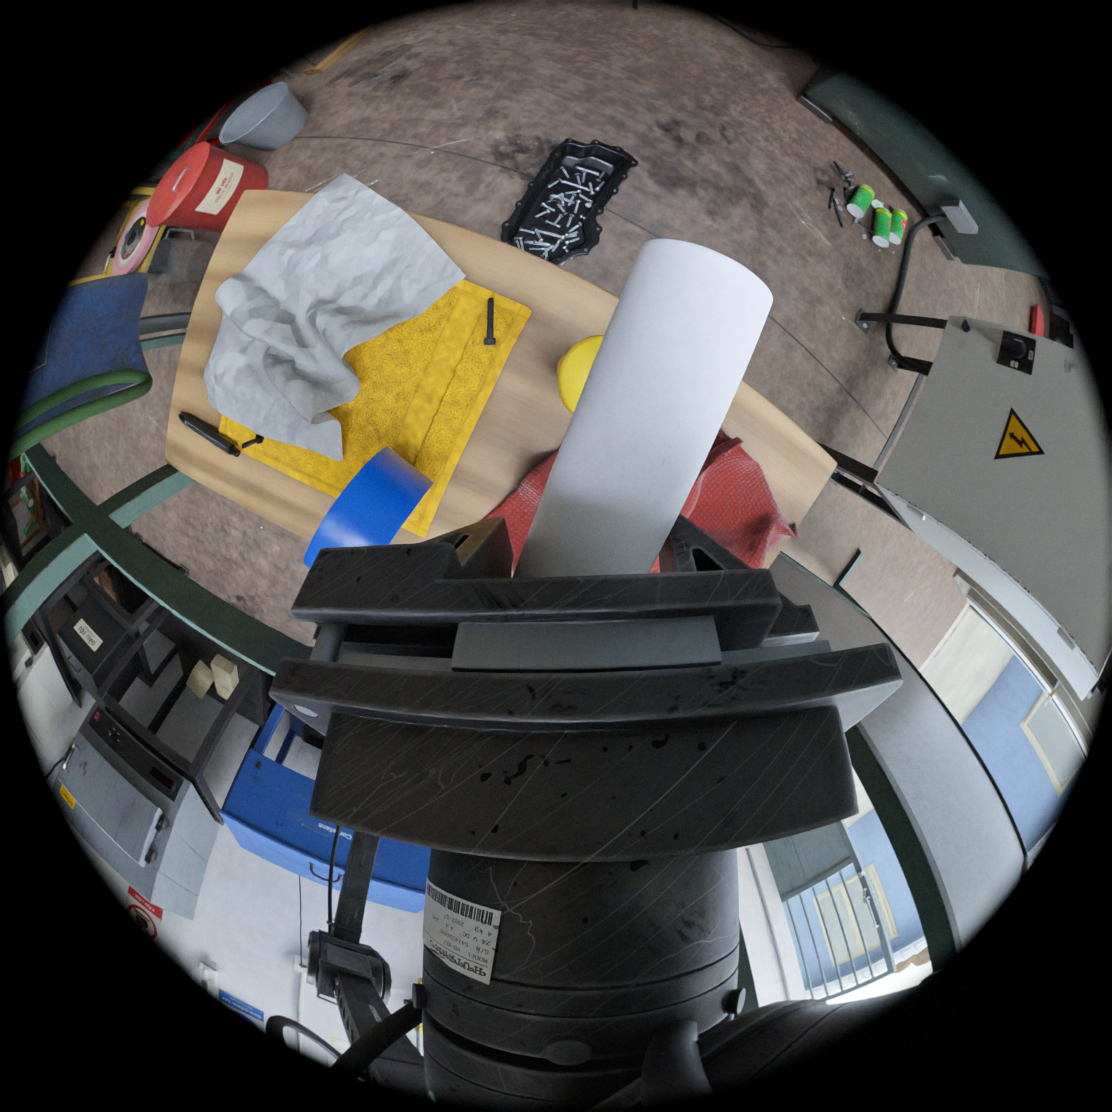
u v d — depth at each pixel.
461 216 0.813
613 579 0.063
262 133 0.376
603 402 0.084
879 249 0.798
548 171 0.696
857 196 0.660
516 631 0.061
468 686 0.052
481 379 0.311
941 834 0.189
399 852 0.963
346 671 0.055
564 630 0.060
